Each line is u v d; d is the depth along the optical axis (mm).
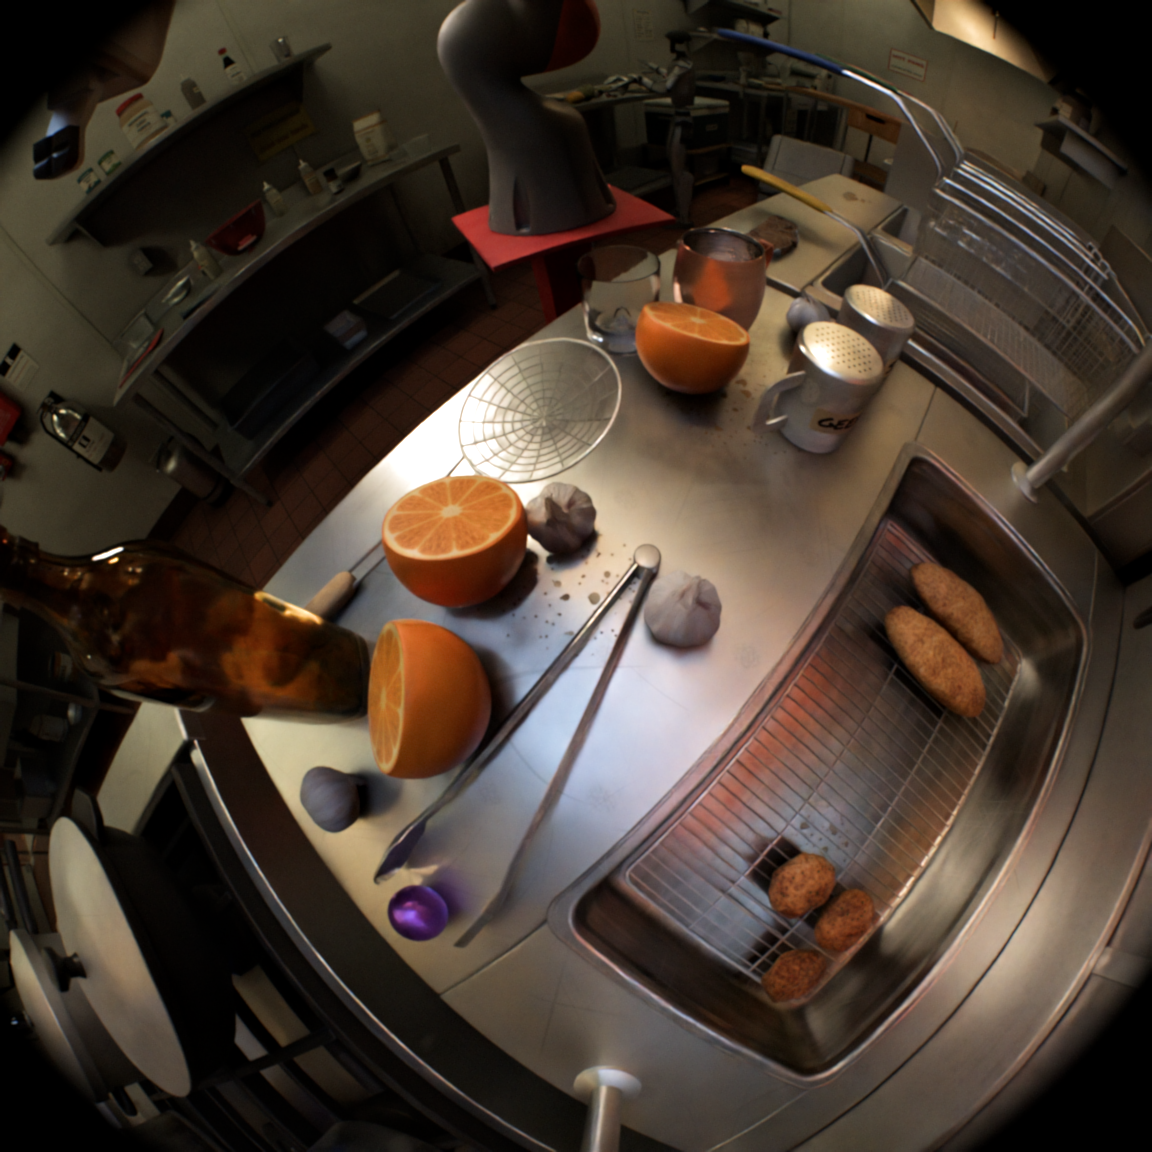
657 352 294
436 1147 107
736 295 299
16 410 605
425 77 989
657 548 280
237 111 609
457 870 242
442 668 211
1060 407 220
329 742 288
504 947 216
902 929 203
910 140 362
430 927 199
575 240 520
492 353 1708
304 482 1628
